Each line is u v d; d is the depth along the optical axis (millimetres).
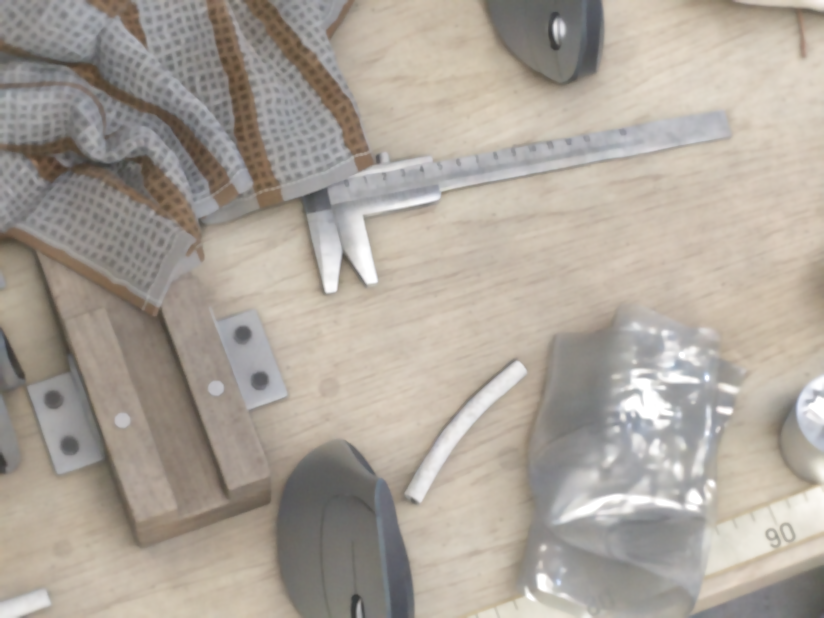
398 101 1308
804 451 1218
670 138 1305
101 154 1238
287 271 1272
